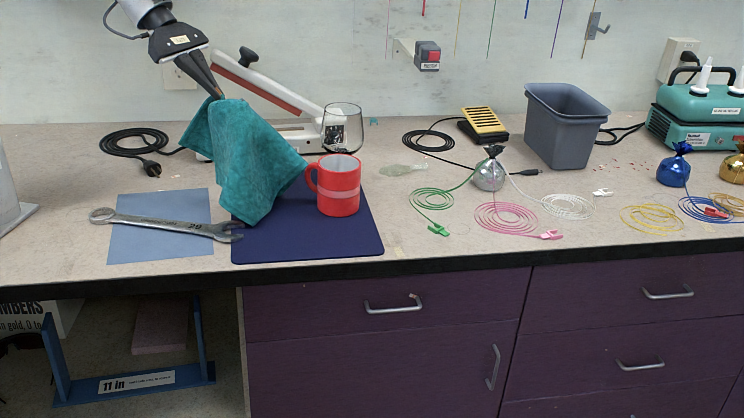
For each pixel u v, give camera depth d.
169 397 1.334
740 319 1.325
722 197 1.288
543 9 1.521
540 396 1.334
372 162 1.346
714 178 1.369
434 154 1.400
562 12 1.534
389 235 1.092
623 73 1.657
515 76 1.602
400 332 1.156
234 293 1.654
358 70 1.513
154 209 1.125
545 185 1.295
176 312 1.542
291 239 1.057
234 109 1.040
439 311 1.147
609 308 1.230
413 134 1.488
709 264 1.218
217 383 1.376
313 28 1.440
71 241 1.024
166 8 1.032
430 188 1.253
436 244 1.075
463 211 1.181
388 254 1.041
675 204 1.252
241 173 1.039
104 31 1.358
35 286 0.924
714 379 1.421
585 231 1.141
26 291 0.926
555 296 1.184
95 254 0.996
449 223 1.139
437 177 1.300
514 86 1.616
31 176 1.209
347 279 1.067
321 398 1.209
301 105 1.314
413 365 1.209
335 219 1.122
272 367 1.142
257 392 1.168
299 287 1.056
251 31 1.417
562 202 1.234
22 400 1.305
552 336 1.241
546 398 1.342
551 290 1.173
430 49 1.281
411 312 1.135
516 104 1.645
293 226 1.093
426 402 1.274
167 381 1.362
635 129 1.582
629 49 1.623
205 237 1.054
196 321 1.276
